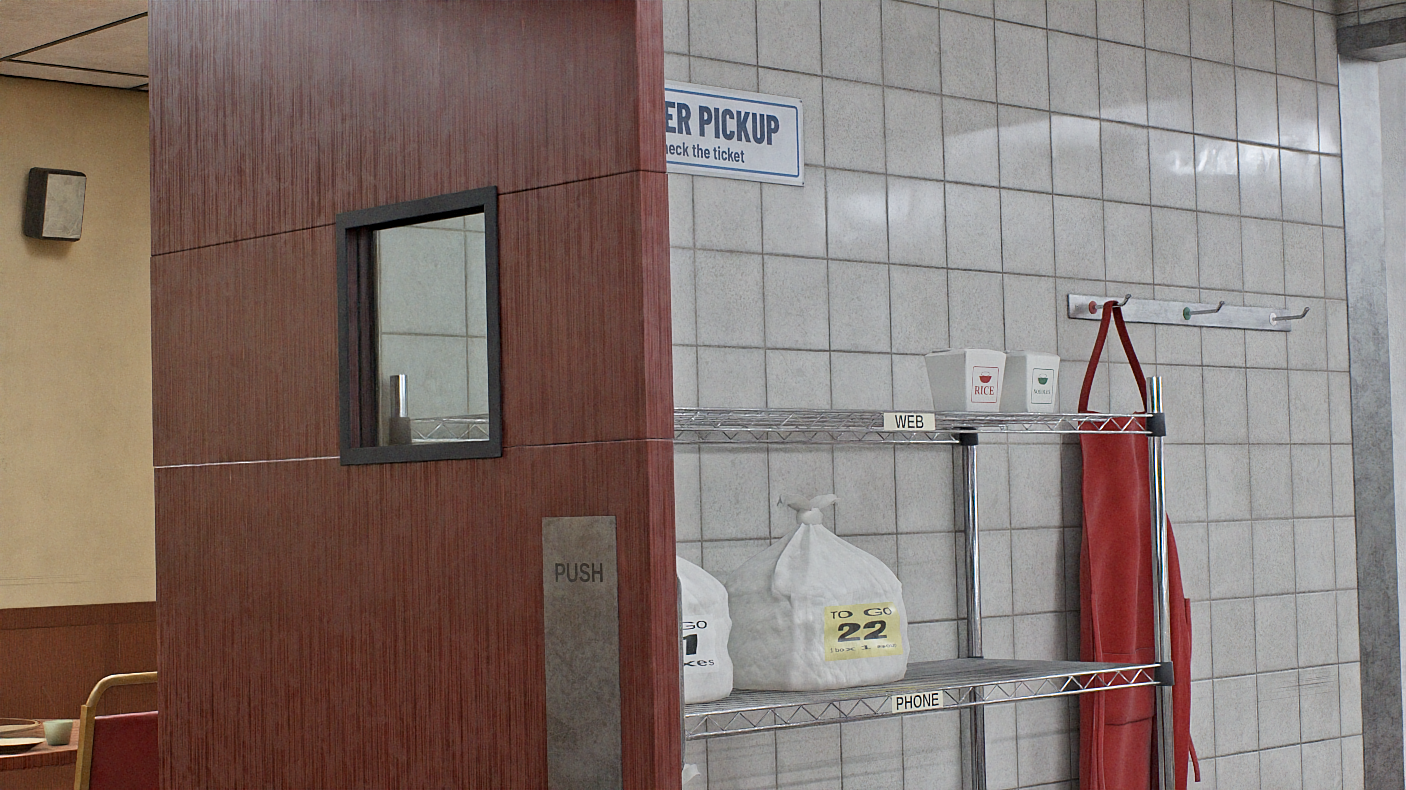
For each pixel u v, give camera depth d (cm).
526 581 266.7
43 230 787.9
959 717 417.6
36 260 803.1
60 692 800.5
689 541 375.3
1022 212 436.7
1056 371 390.1
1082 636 432.6
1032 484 434.7
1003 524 428.5
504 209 270.4
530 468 266.5
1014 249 434.5
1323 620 498.9
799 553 355.5
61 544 804.2
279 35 302.8
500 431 269.9
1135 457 449.7
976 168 428.3
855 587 354.6
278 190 302.5
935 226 419.8
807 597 348.6
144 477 827.3
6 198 796.7
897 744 406.2
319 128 296.3
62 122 812.4
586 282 260.2
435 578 278.4
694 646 330.4
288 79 301.3
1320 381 502.6
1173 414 465.8
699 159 380.4
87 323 815.1
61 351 807.8
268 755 302.4
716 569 379.1
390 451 284.3
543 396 265.1
